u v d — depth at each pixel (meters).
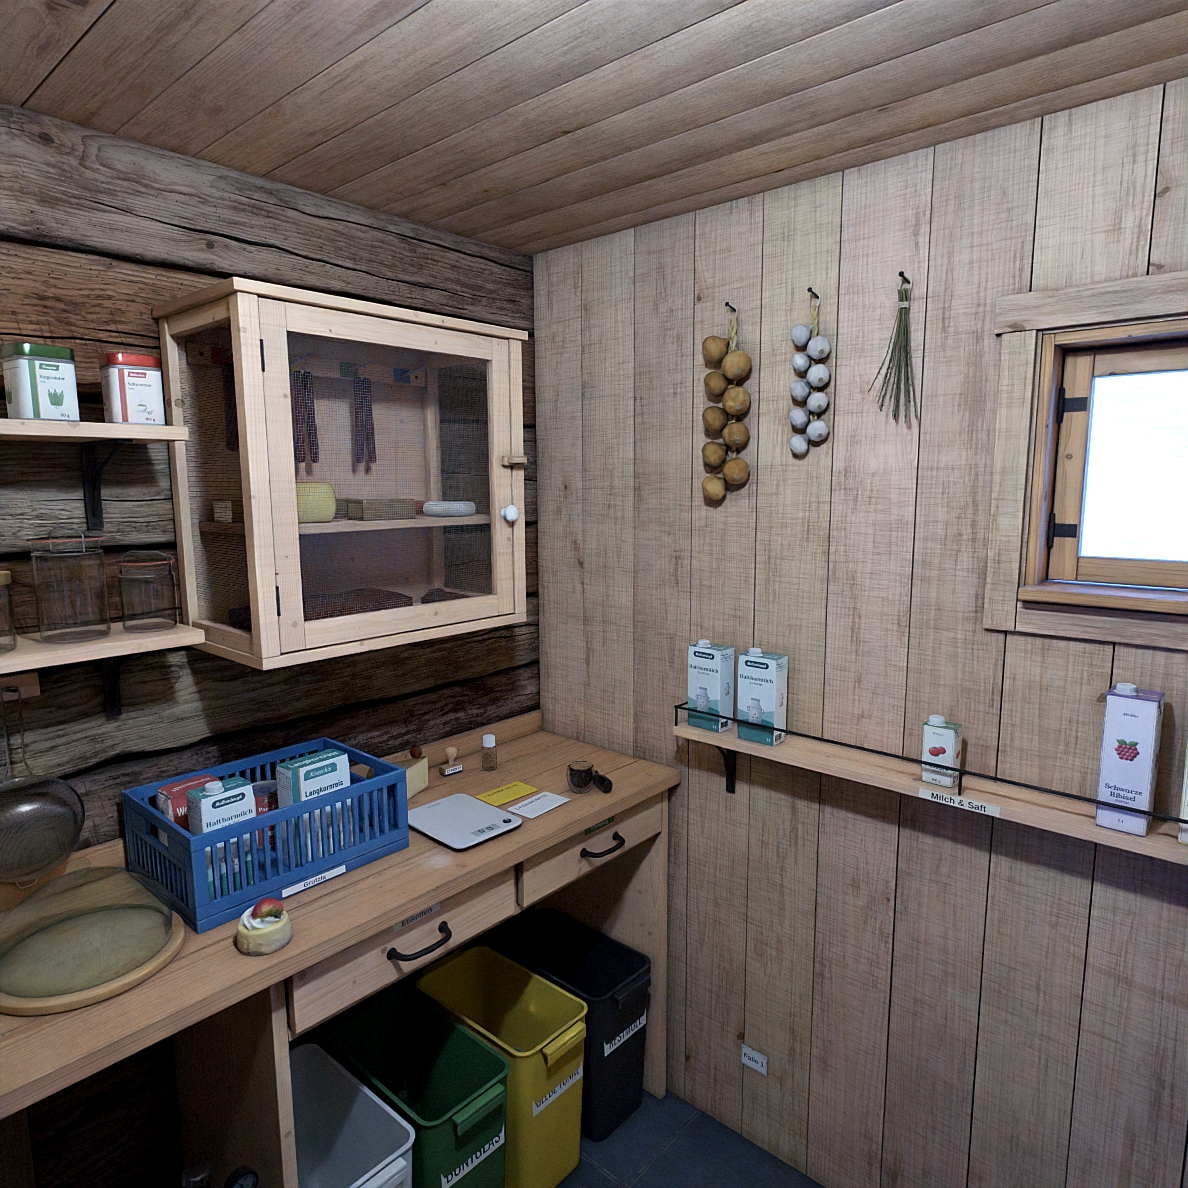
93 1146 1.482
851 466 1.581
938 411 1.460
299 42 1.071
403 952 1.388
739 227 1.686
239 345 1.234
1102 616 1.310
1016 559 1.387
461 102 1.245
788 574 1.700
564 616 2.161
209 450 1.383
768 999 1.857
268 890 1.331
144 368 1.256
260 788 1.536
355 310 1.364
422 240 1.846
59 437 1.198
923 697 1.537
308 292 1.294
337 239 1.678
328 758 1.467
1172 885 1.301
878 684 1.595
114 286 1.375
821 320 1.589
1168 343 1.282
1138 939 1.342
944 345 1.440
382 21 1.023
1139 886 1.332
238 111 1.270
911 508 1.513
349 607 1.502
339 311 1.354
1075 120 1.273
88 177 1.332
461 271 1.931
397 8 0.995
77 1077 0.985
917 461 1.496
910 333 1.478
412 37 1.061
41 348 1.150
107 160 1.351
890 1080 1.674
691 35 1.060
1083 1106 1.428
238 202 1.519
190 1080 1.516
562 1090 1.783
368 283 1.744
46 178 1.288
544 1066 1.725
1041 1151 1.486
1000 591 1.410
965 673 1.480
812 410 1.582
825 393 1.600
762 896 1.835
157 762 1.502
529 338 2.121
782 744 1.680
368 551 1.785
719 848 1.902
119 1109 1.510
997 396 1.392
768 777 1.789
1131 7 1.001
